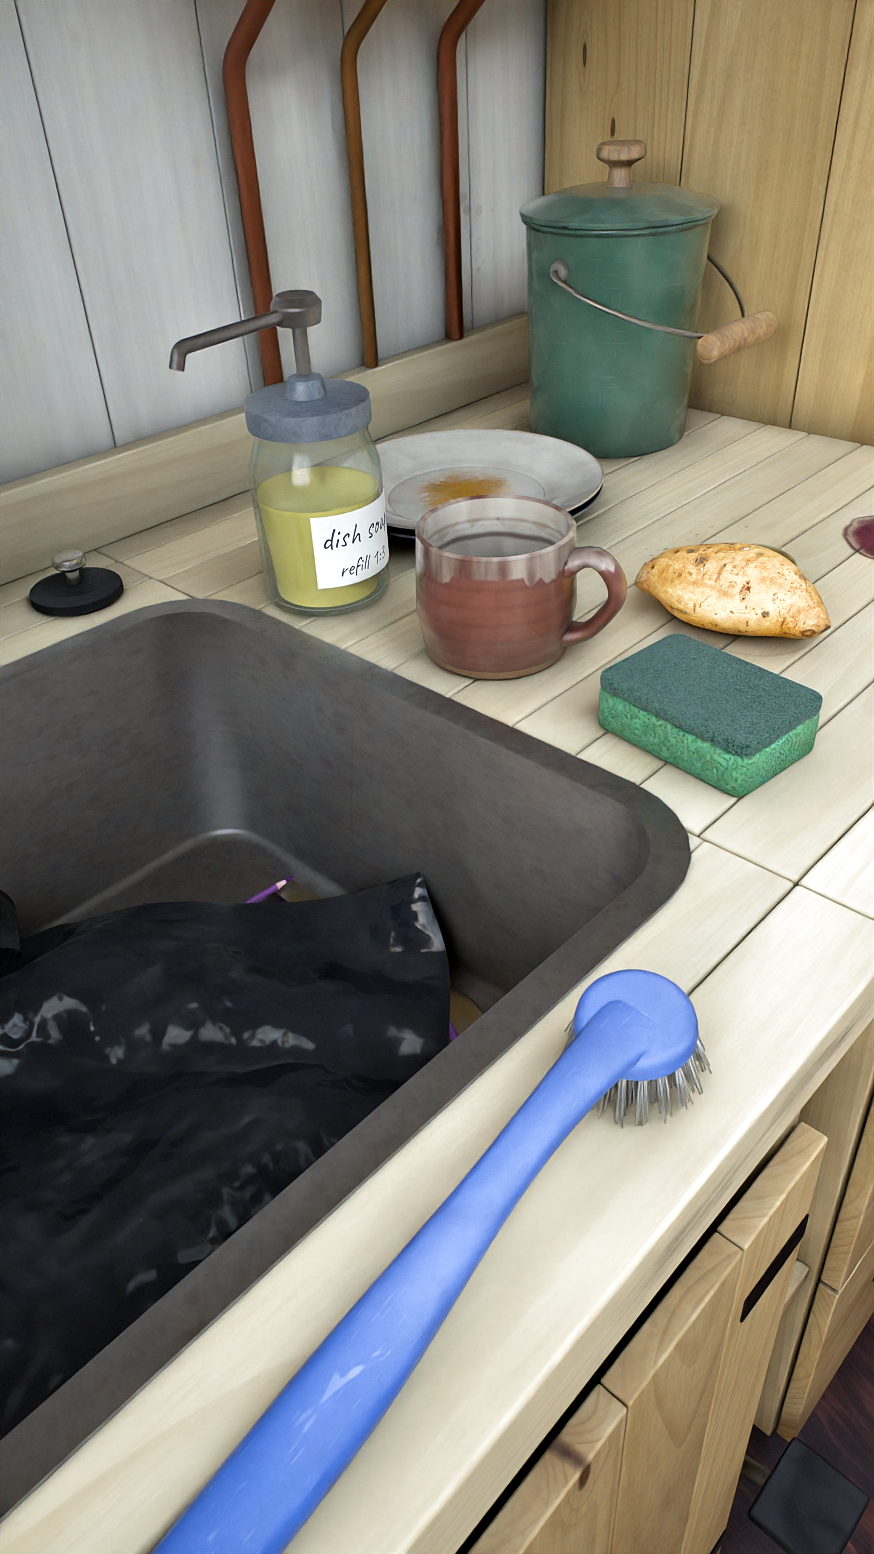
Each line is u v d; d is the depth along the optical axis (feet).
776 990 1.391
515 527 2.129
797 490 2.692
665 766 1.792
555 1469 1.557
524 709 1.949
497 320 3.393
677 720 1.732
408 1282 1.011
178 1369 1.044
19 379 2.374
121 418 2.585
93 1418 1.007
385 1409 0.965
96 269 2.407
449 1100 1.269
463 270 3.208
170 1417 1.010
